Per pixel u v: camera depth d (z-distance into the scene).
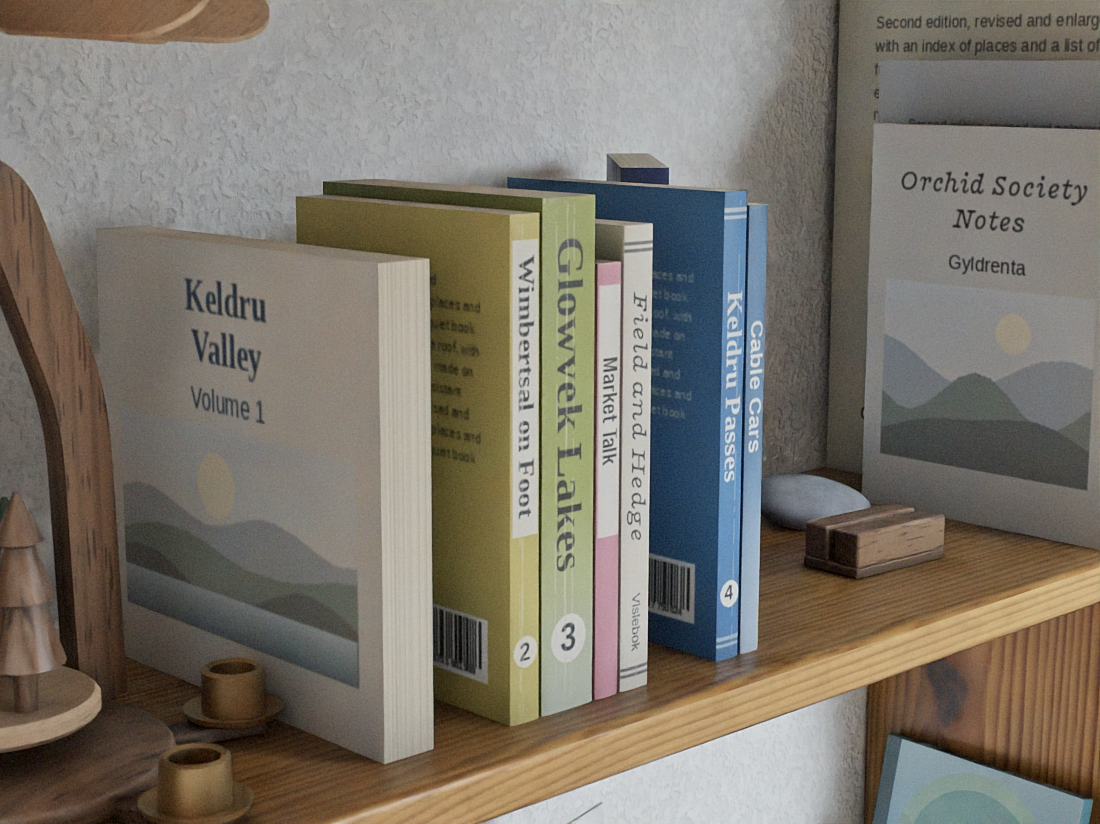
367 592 0.653
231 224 0.837
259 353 0.682
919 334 1.013
